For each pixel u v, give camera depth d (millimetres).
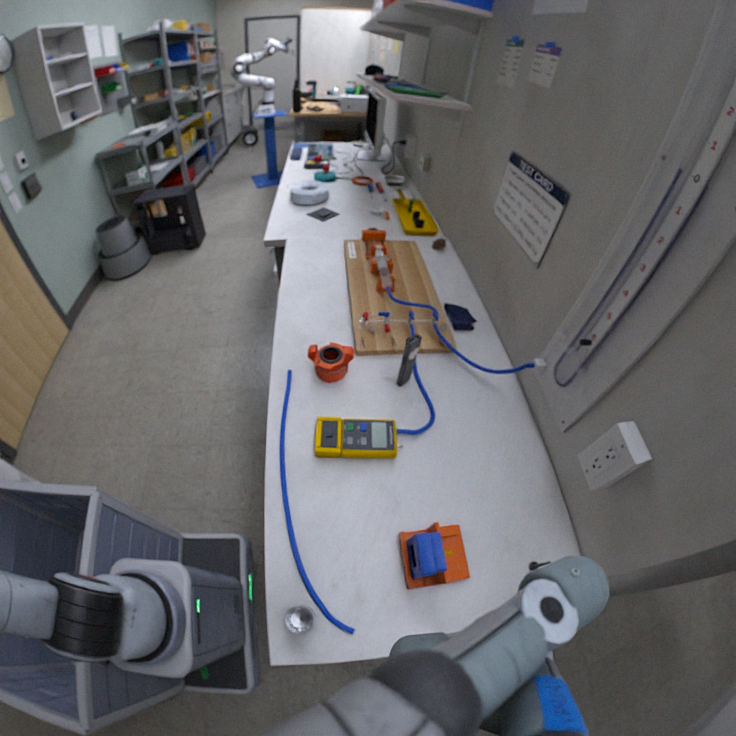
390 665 54
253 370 1652
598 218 460
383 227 1202
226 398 1538
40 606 241
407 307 869
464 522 566
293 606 455
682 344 335
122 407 1433
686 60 193
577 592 72
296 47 3726
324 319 839
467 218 987
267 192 2988
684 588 1071
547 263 627
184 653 459
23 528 612
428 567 432
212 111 3331
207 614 593
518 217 700
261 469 1349
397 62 1558
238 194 2948
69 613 275
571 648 963
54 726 495
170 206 2112
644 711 731
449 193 1105
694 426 319
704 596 1028
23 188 1062
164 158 2356
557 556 530
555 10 363
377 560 515
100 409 1407
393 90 782
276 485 577
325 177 1440
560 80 441
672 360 354
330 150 1769
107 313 1819
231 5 2868
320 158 1564
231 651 687
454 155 1011
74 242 1651
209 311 1885
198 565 929
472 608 473
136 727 627
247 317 1876
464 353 814
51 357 1510
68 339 1657
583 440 554
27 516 642
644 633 964
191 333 1767
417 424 682
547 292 640
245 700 797
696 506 303
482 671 51
